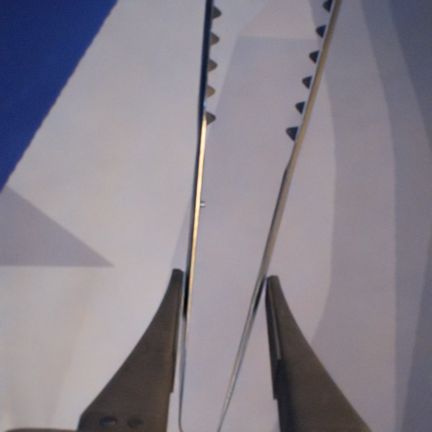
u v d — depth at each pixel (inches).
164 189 21.88
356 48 22.89
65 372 20.66
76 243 21.53
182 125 22.35
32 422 20.34
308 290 21.11
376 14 23.16
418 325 20.83
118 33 23.12
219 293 21.13
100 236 21.57
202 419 20.30
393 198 21.72
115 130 22.35
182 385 13.80
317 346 20.73
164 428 10.41
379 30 23.02
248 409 20.35
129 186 21.92
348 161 22.01
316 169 21.97
